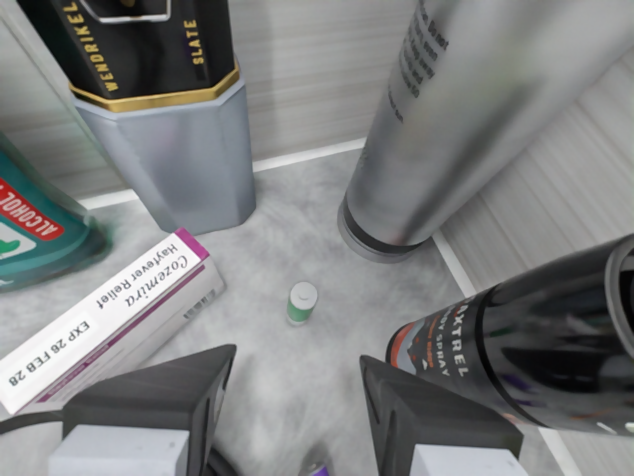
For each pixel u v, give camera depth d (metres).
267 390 0.182
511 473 0.069
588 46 0.083
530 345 0.088
